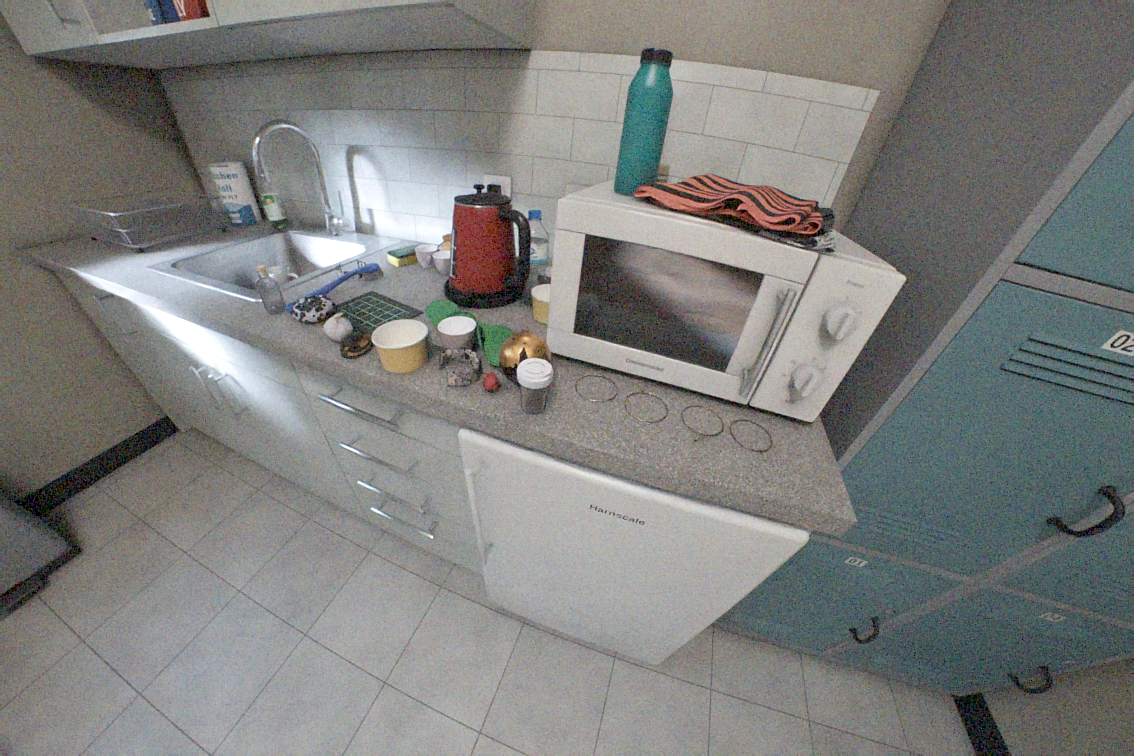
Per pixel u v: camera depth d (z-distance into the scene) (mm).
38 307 928
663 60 426
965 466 471
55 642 769
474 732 781
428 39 661
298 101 932
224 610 910
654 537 535
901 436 482
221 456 1347
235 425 1046
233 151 1113
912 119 522
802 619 848
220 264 951
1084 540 465
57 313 973
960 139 408
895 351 468
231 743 689
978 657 719
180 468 1269
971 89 399
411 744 745
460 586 1085
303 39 665
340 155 996
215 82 974
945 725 826
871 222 603
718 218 458
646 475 460
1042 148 294
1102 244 287
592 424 497
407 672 868
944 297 394
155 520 1085
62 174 901
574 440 470
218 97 1003
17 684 690
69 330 1010
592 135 774
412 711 799
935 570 606
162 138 1104
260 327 612
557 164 837
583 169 825
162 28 596
